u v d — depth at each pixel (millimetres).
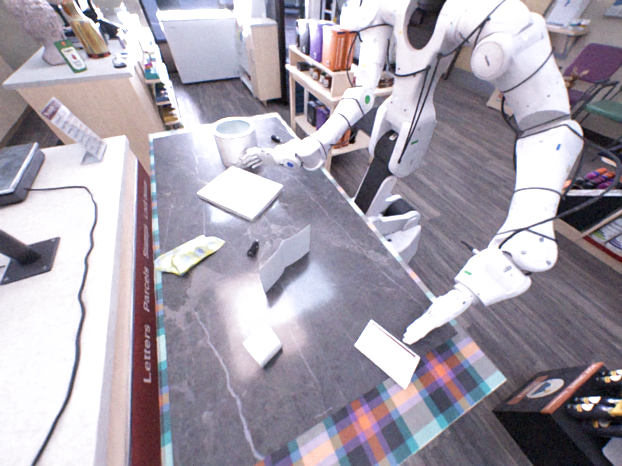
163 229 799
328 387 513
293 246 651
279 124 1329
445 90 4002
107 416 412
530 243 475
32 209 702
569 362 1272
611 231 1620
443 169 2449
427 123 795
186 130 1263
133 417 486
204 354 550
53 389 415
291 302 639
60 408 398
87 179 801
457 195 2176
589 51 2680
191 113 3184
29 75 1454
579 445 813
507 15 473
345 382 520
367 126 3037
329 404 494
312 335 584
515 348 1312
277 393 504
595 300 1515
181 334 578
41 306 511
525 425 978
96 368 437
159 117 2177
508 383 1201
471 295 500
